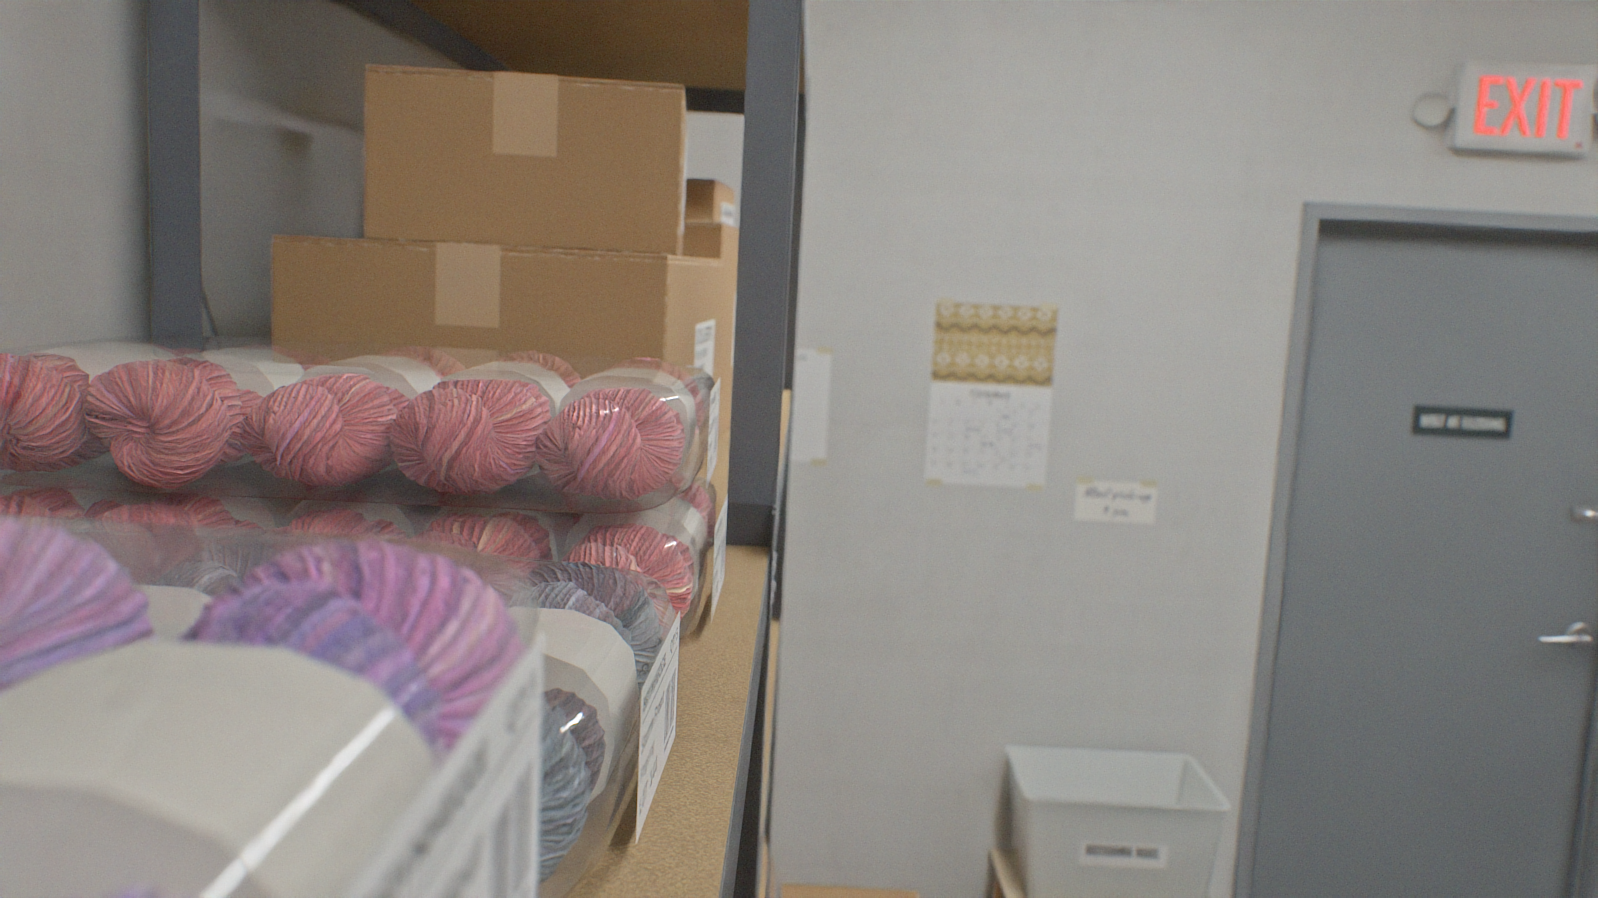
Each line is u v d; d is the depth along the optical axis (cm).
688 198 179.9
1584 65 313.9
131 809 15.1
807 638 335.1
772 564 91.0
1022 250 321.2
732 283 151.8
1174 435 327.0
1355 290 329.0
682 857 43.7
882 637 334.9
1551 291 328.6
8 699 18.4
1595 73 309.8
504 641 26.6
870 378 325.8
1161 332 323.6
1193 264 321.2
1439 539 337.5
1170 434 327.0
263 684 19.1
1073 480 328.9
